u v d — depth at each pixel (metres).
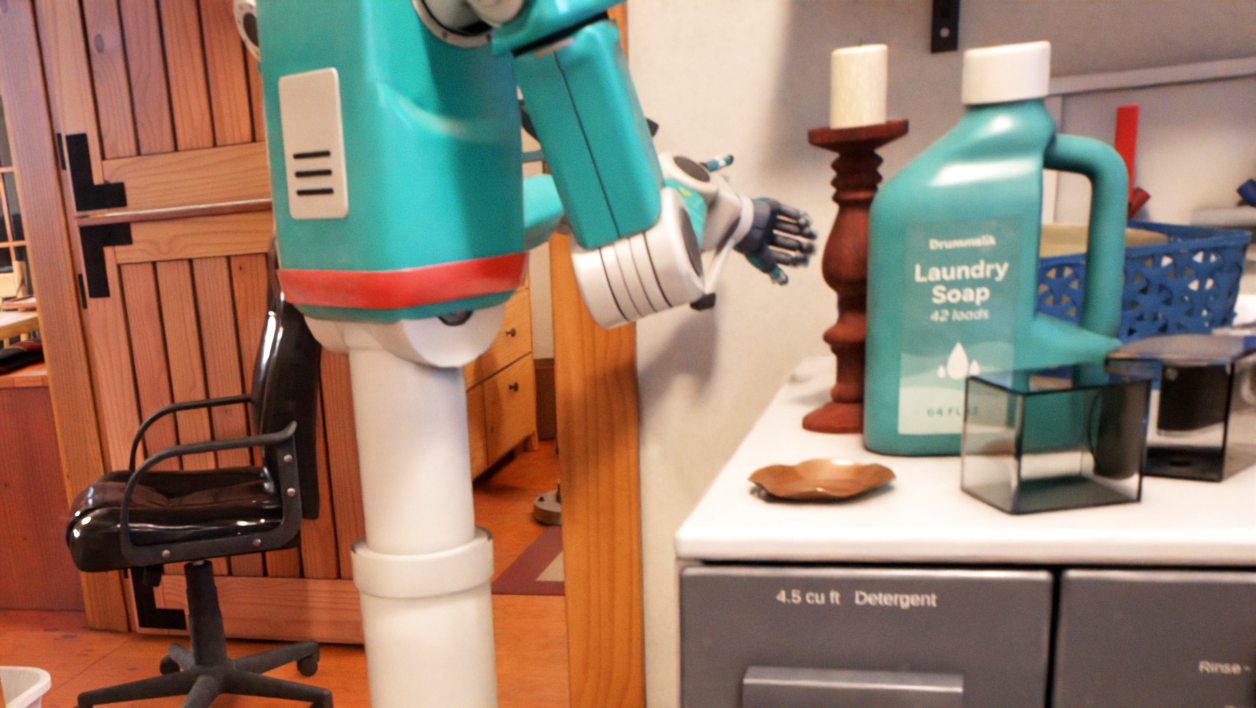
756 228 1.278
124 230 3.745
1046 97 1.440
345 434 3.693
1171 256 1.180
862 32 1.492
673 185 1.198
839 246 1.167
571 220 1.053
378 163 1.062
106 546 3.163
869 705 0.954
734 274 1.623
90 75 3.645
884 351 1.090
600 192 1.034
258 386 3.459
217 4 3.442
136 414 3.928
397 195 1.067
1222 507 0.907
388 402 1.177
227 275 3.678
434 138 1.066
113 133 3.674
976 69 1.024
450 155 1.076
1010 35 1.443
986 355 1.058
